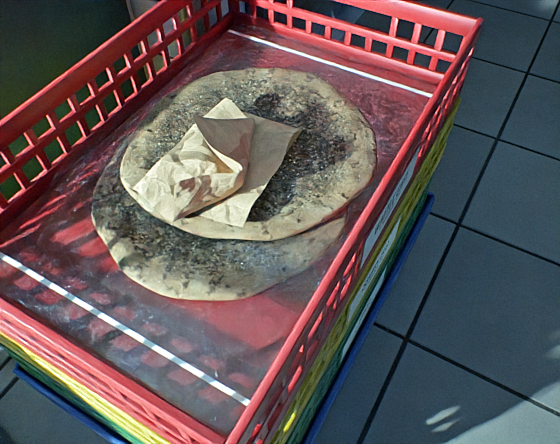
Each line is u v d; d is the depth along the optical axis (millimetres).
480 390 841
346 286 508
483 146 1197
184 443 418
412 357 879
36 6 668
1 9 628
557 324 912
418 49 710
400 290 960
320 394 651
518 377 854
